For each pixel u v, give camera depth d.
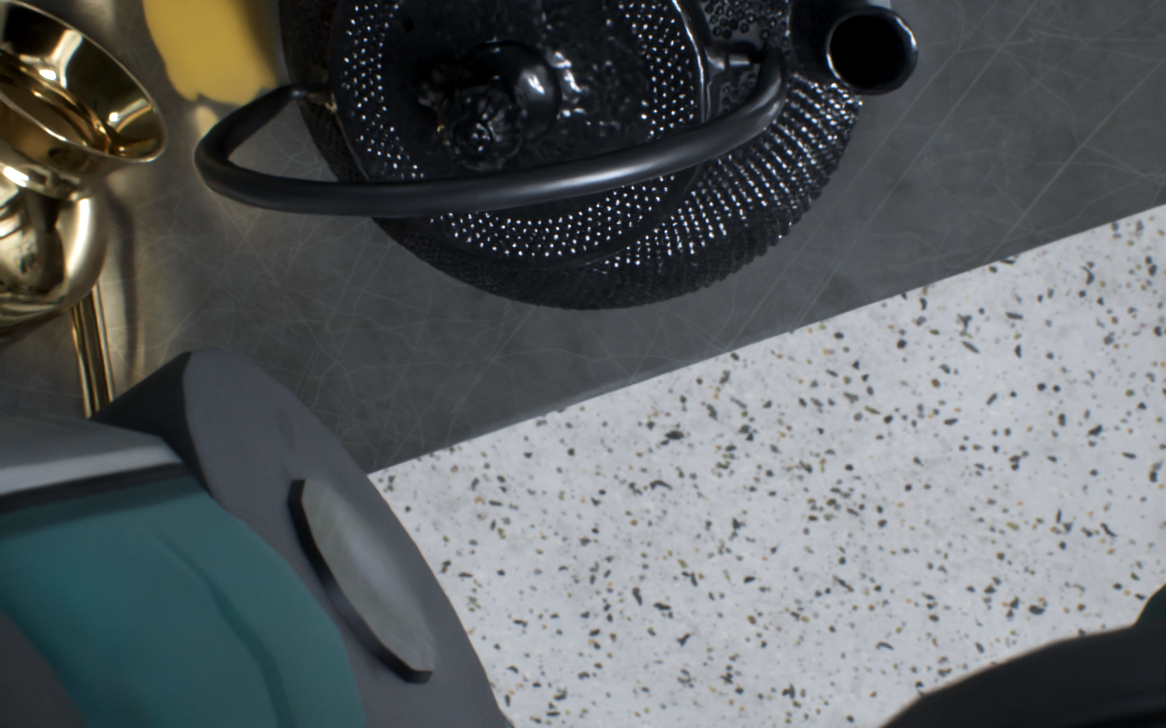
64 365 0.713
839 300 0.647
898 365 1.670
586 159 0.514
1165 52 0.602
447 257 0.605
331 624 0.104
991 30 0.610
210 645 0.092
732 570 1.760
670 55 0.558
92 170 0.637
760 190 0.584
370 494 0.123
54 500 0.091
